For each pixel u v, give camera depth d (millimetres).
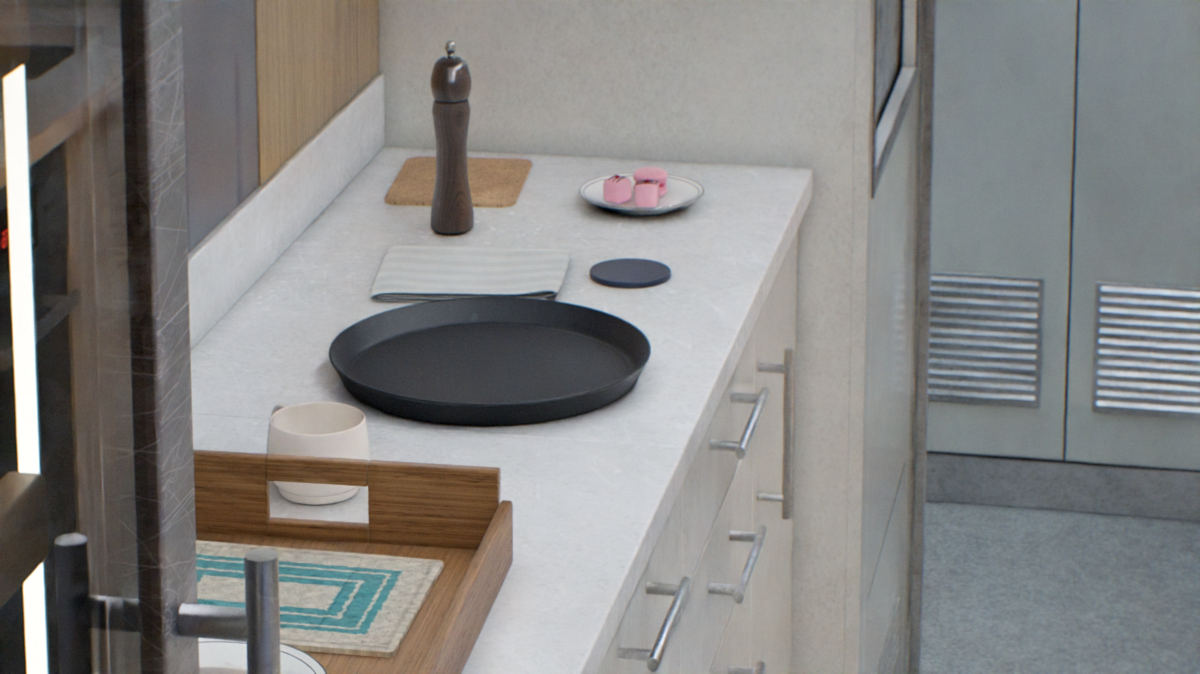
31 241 1640
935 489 6344
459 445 3327
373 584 2933
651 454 3289
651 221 4076
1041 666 5602
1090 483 6259
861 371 4348
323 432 3253
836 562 4418
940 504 6335
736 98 4307
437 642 2706
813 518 4413
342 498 3182
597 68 4348
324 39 4143
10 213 1636
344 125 4232
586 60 4349
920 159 5039
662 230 4038
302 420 3247
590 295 3793
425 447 3324
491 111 4401
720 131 4323
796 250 4315
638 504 3159
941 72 6149
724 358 3569
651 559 3255
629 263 3884
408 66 4417
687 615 3508
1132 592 5898
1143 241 6120
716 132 4325
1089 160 6112
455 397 3449
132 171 1600
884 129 4579
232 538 3061
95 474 1664
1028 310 6207
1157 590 5904
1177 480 6211
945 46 6135
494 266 3882
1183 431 6183
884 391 4652
